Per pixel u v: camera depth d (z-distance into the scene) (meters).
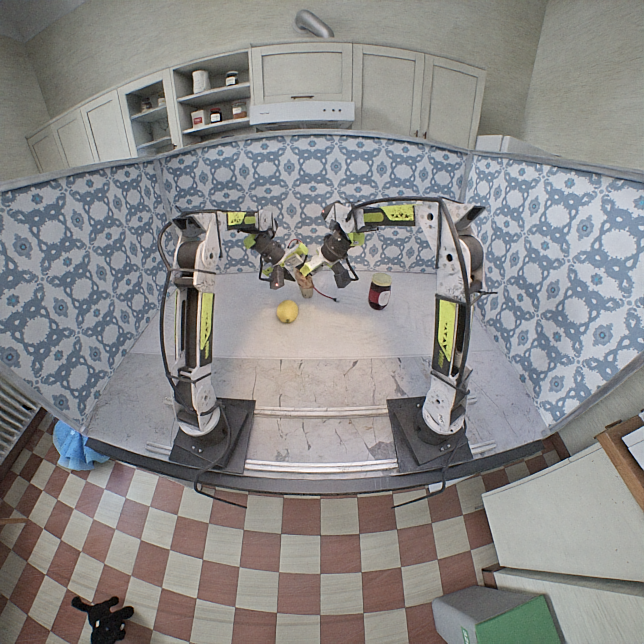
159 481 0.985
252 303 0.887
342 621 0.508
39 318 0.332
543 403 0.444
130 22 0.598
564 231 0.365
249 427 0.472
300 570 0.701
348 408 0.516
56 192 0.330
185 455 0.405
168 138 1.065
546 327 0.457
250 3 0.655
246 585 0.627
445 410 0.353
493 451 0.403
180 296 0.365
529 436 0.409
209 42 0.808
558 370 0.406
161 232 0.323
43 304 0.343
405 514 0.891
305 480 0.405
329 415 0.507
